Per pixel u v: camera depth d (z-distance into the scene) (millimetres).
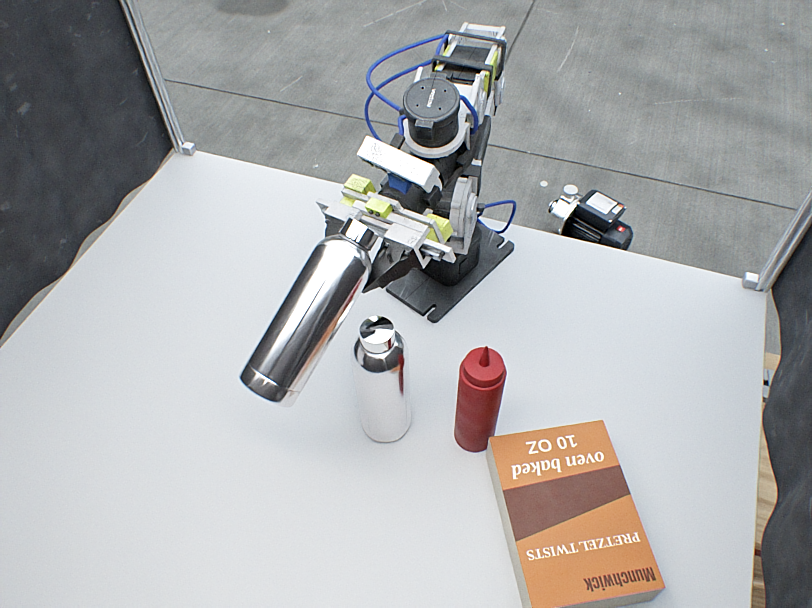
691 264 2185
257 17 3288
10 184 946
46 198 1019
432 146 729
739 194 2388
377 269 721
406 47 913
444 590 763
